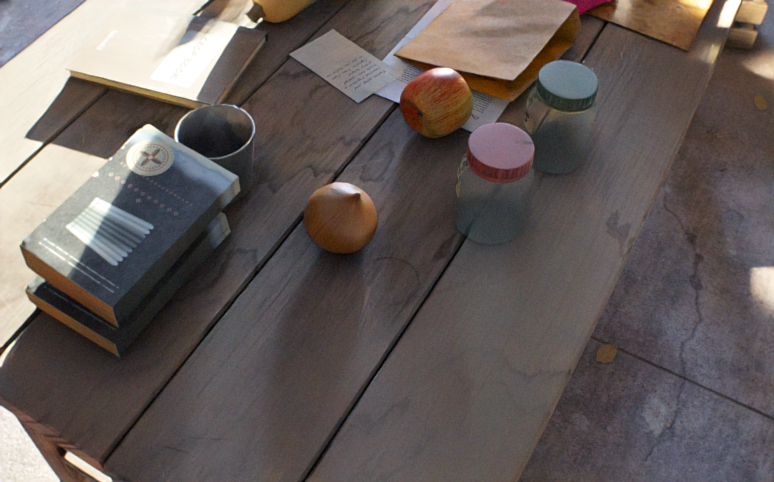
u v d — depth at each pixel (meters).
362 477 0.735
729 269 1.890
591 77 0.906
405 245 0.896
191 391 0.779
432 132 0.960
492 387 0.795
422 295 0.858
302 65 1.068
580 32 1.137
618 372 1.713
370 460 0.745
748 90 2.289
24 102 1.012
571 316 0.848
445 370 0.805
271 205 0.922
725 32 1.159
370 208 0.858
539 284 0.871
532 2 1.090
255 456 0.742
